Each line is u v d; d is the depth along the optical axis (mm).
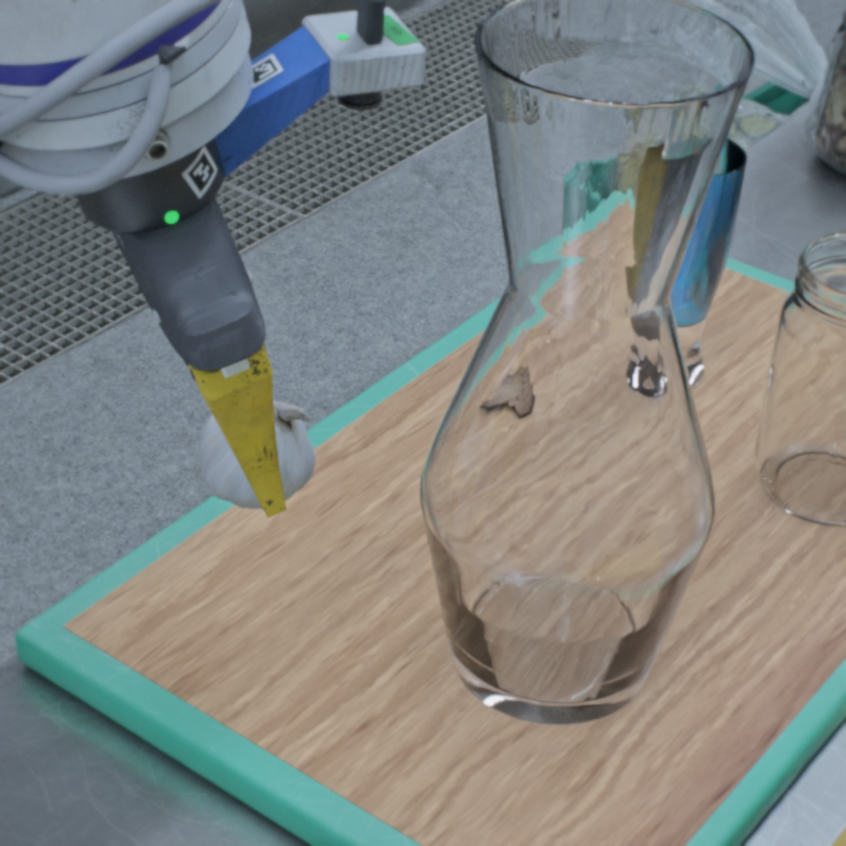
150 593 877
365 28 659
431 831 762
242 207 3007
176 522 924
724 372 1053
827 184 1296
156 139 605
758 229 1239
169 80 593
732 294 1124
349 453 975
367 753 797
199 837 784
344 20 677
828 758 837
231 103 626
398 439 987
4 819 788
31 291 2800
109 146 607
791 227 1243
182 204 652
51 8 567
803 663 855
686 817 774
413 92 3404
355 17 680
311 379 2600
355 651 850
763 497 958
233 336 649
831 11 3770
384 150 3187
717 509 948
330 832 764
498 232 2966
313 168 3122
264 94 658
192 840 783
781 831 800
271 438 719
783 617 881
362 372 2620
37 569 2241
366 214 2997
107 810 795
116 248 2909
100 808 796
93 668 835
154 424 2497
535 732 811
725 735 814
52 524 2313
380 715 816
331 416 1003
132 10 576
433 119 3301
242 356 654
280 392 2571
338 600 878
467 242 2935
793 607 887
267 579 889
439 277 2843
